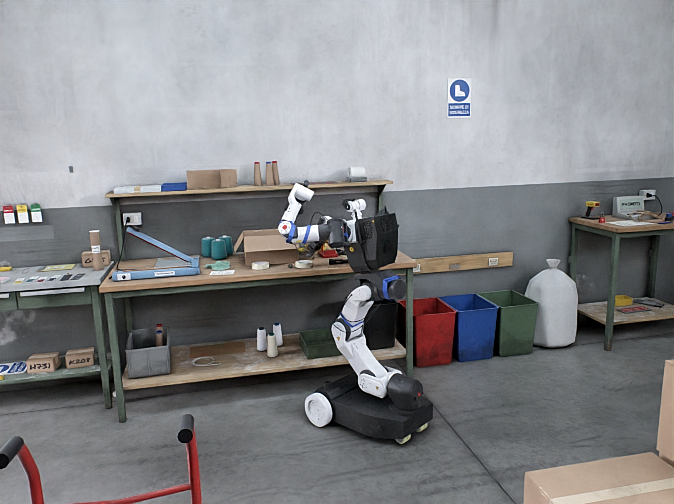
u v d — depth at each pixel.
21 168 3.738
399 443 3.182
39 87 3.670
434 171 4.399
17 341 3.943
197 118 3.927
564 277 4.445
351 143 4.207
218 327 4.249
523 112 4.472
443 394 3.761
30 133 3.710
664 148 4.831
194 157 3.973
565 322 4.411
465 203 4.511
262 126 4.037
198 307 4.185
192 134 3.940
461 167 4.443
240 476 2.913
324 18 3.990
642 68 4.635
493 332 4.275
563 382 3.891
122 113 3.812
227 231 4.125
